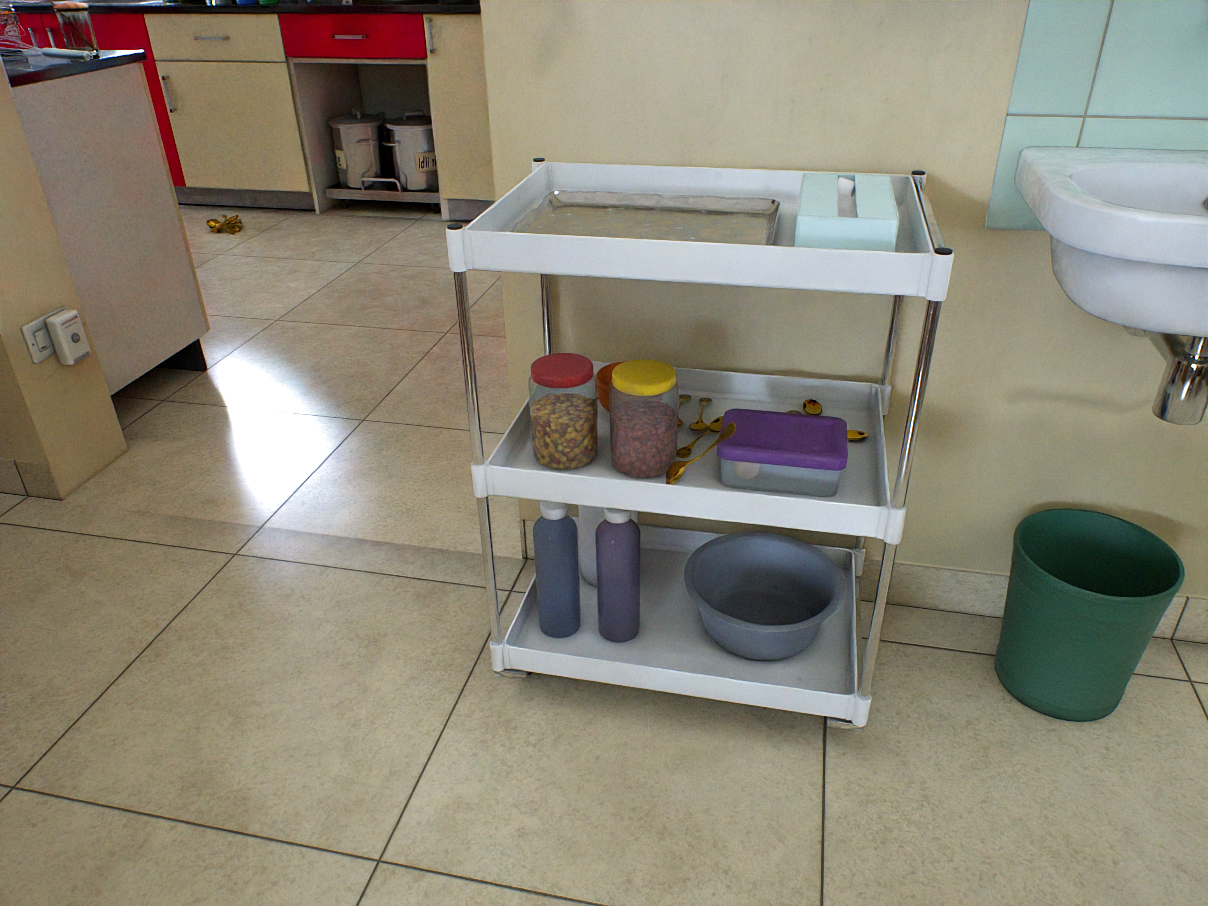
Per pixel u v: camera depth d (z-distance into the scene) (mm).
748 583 1599
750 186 1346
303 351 2769
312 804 1331
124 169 2268
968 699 1490
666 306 1505
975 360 1436
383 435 2301
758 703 1364
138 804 1336
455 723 1463
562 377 1255
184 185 4158
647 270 1060
